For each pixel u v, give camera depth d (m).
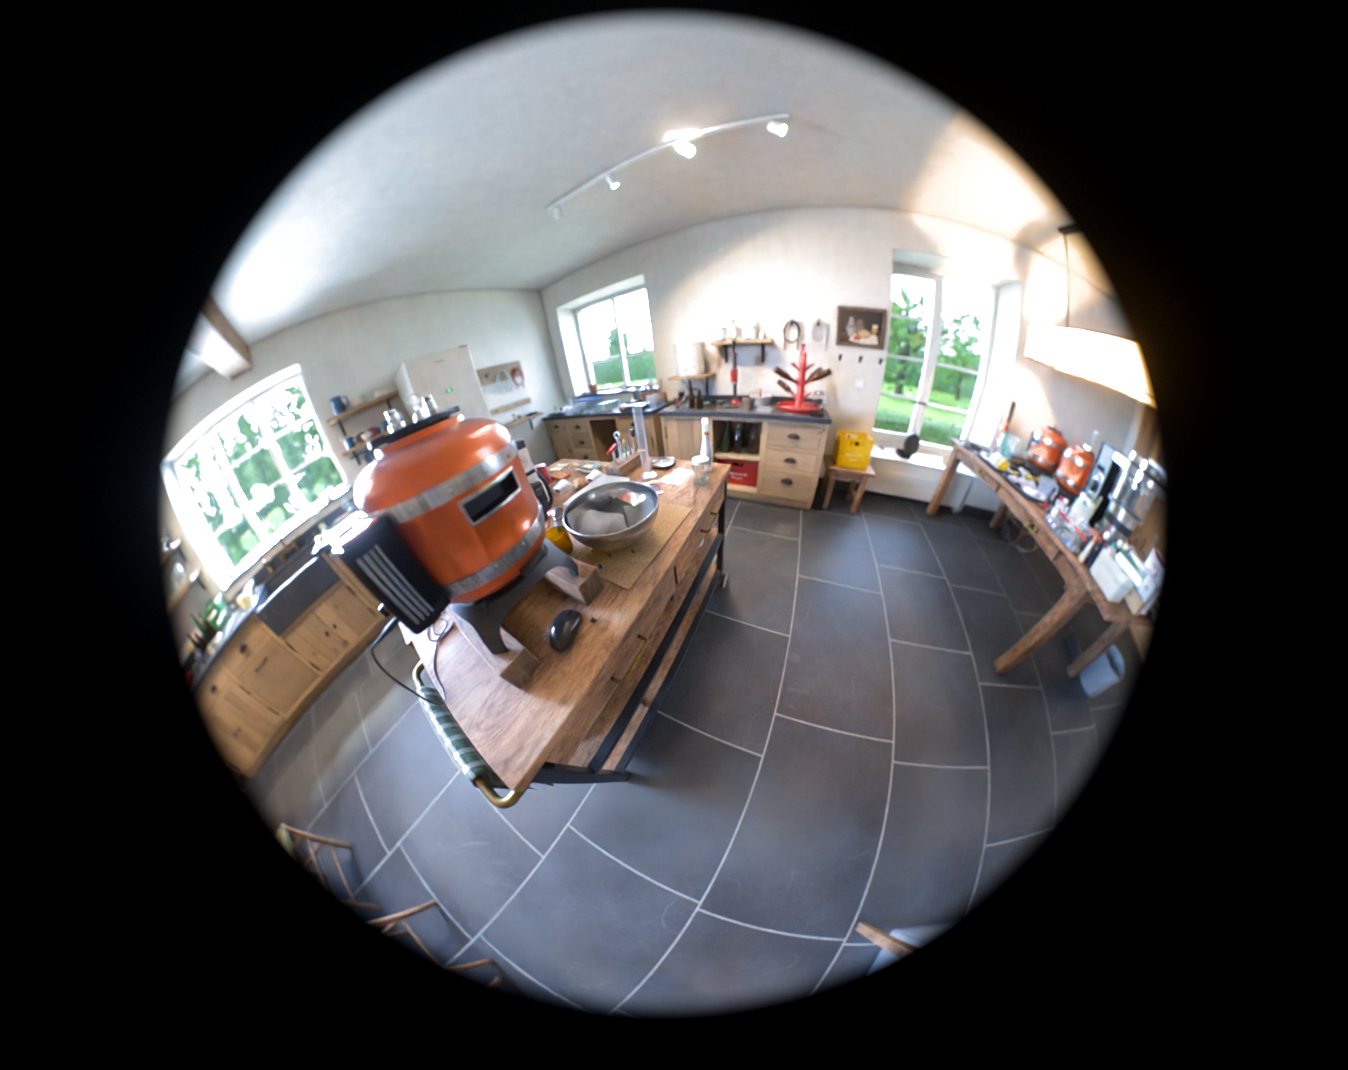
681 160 0.707
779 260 1.438
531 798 0.643
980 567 1.142
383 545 0.214
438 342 1.743
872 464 1.968
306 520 1.005
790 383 2.009
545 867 0.401
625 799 0.665
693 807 0.623
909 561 1.399
